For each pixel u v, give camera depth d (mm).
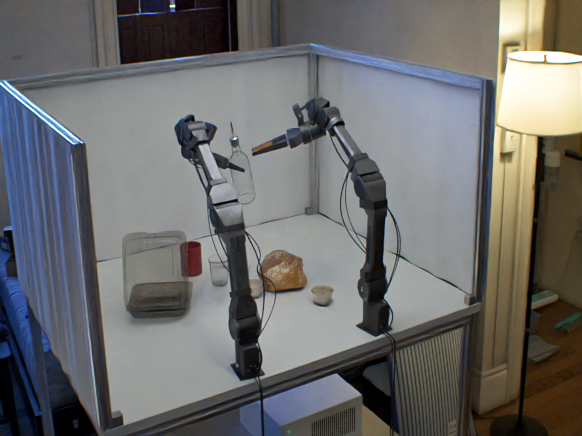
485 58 3345
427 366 3369
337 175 3330
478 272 2570
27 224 2465
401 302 2627
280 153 3362
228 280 2835
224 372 2231
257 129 3279
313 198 3464
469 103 2527
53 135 1880
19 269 2764
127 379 2204
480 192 2493
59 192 1916
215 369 2248
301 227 3333
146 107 2992
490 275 3559
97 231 3008
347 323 2496
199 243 2896
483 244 2551
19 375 3531
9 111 2465
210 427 3253
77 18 4384
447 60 3578
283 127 3340
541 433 3524
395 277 2821
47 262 2238
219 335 2442
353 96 3120
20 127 2311
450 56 3554
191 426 3262
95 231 3005
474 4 3353
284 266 2719
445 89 2626
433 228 2792
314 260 2989
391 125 2925
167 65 2965
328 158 3364
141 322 2537
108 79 2888
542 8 3339
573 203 4668
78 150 1765
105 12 4442
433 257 2817
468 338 2634
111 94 2908
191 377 2209
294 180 3436
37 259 2405
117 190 3005
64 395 3231
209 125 2428
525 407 3764
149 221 3113
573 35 4467
